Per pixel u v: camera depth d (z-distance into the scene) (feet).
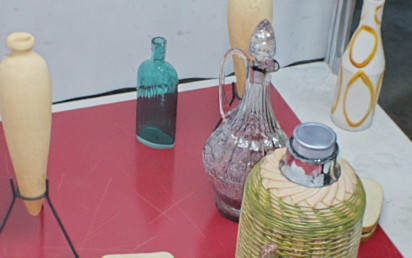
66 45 5.241
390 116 10.290
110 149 5.096
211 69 5.701
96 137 5.174
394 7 12.332
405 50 11.456
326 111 5.530
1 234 4.505
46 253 4.422
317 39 5.911
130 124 5.293
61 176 4.885
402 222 4.773
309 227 3.605
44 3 5.025
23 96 3.920
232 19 4.666
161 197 4.802
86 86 5.461
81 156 5.030
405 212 4.838
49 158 4.998
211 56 5.644
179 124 5.324
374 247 4.605
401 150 5.268
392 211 4.837
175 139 5.207
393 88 10.750
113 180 4.886
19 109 3.949
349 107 5.287
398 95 10.639
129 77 5.557
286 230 3.624
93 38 5.283
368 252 4.573
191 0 5.395
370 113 5.339
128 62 5.491
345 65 5.187
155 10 5.314
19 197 4.258
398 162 5.177
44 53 5.211
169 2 5.332
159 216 4.684
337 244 3.686
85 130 5.220
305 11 5.747
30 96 3.928
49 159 4.992
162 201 4.778
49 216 4.631
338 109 5.346
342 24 5.723
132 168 4.977
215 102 5.525
